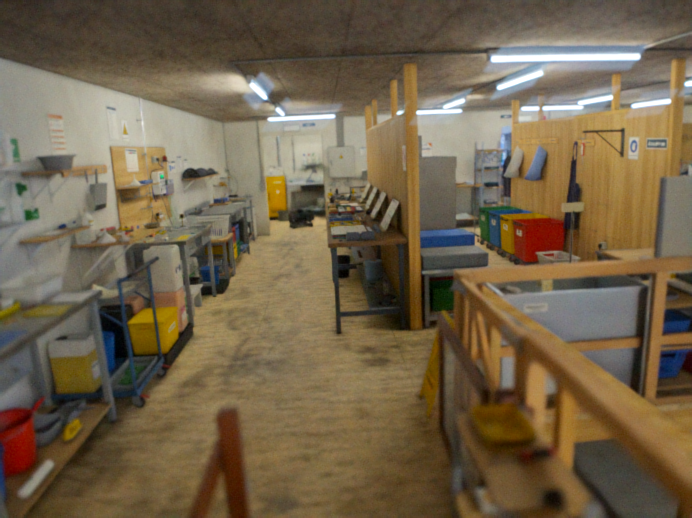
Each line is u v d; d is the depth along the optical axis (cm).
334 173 1027.0
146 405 345.5
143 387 346.9
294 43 321.0
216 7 232.6
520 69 475.1
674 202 285.9
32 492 232.1
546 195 708.9
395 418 314.7
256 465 272.7
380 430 301.9
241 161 1025.4
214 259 669.9
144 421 323.9
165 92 515.0
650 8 260.9
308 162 1309.6
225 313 544.3
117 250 423.7
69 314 269.5
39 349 328.7
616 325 300.4
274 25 272.6
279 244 945.5
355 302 561.4
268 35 295.1
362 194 805.5
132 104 521.9
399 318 501.2
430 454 275.1
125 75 398.2
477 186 1011.4
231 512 183.5
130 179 503.2
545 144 701.1
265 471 267.1
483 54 389.4
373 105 705.0
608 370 306.5
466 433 160.6
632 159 500.4
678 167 444.6
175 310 433.2
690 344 310.3
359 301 564.3
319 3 236.0
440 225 555.9
